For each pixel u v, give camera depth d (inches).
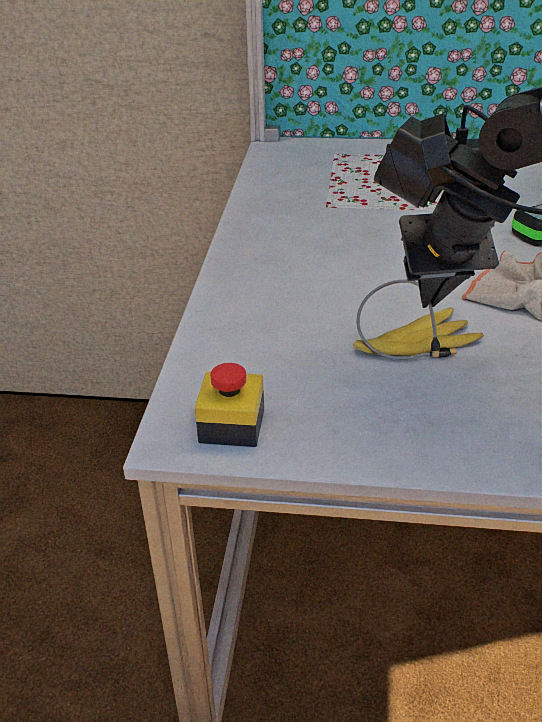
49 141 73.34
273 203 55.38
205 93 68.80
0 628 66.70
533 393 37.29
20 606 68.46
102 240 78.96
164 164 73.25
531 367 38.96
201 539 74.06
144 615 67.35
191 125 70.68
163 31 66.13
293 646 64.50
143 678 62.54
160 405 37.34
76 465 82.78
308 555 72.15
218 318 43.41
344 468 33.52
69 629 66.43
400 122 63.98
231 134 70.70
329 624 66.11
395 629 65.54
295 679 62.10
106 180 74.97
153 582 70.16
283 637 65.22
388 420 35.99
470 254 33.48
